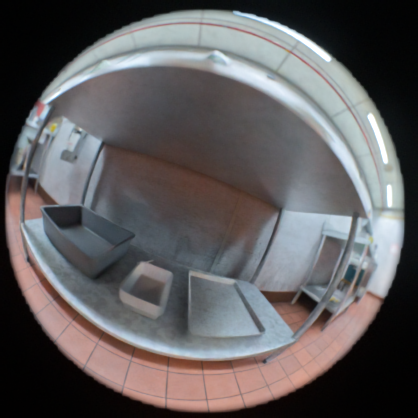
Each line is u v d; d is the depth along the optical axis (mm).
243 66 778
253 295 640
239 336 277
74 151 586
